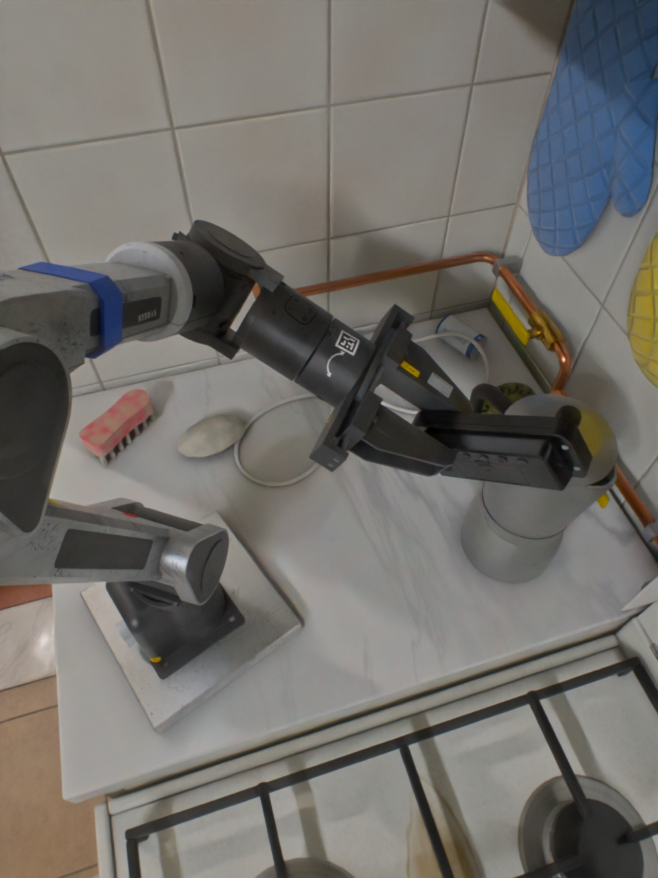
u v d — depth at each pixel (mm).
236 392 782
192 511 681
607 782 573
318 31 546
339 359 446
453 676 593
